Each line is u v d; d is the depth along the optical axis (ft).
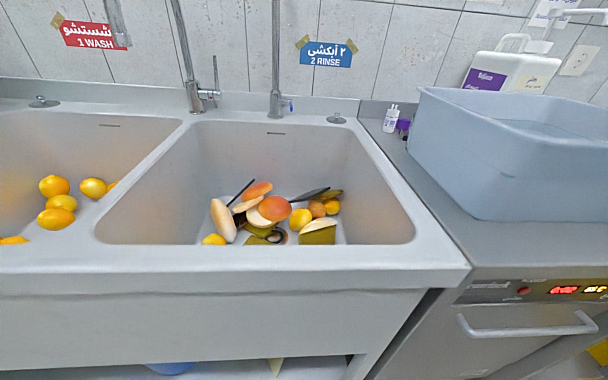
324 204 2.469
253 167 2.516
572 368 2.816
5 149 1.956
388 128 2.216
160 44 2.080
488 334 1.502
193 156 2.089
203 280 0.895
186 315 1.085
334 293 1.052
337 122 2.337
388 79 2.380
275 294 1.025
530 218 1.206
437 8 2.056
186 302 1.017
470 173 1.212
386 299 1.115
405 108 2.538
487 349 2.082
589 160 0.966
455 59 2.307
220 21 2.008
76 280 0.845
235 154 2.416
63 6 1.884
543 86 1.886
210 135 2.274
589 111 1.584
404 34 2.153
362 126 2.339
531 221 1.231
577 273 1.058
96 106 2.236
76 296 0.937
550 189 1.069
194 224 2.095
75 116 2.102
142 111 2.218
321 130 2.333
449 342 1.918
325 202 2.465
